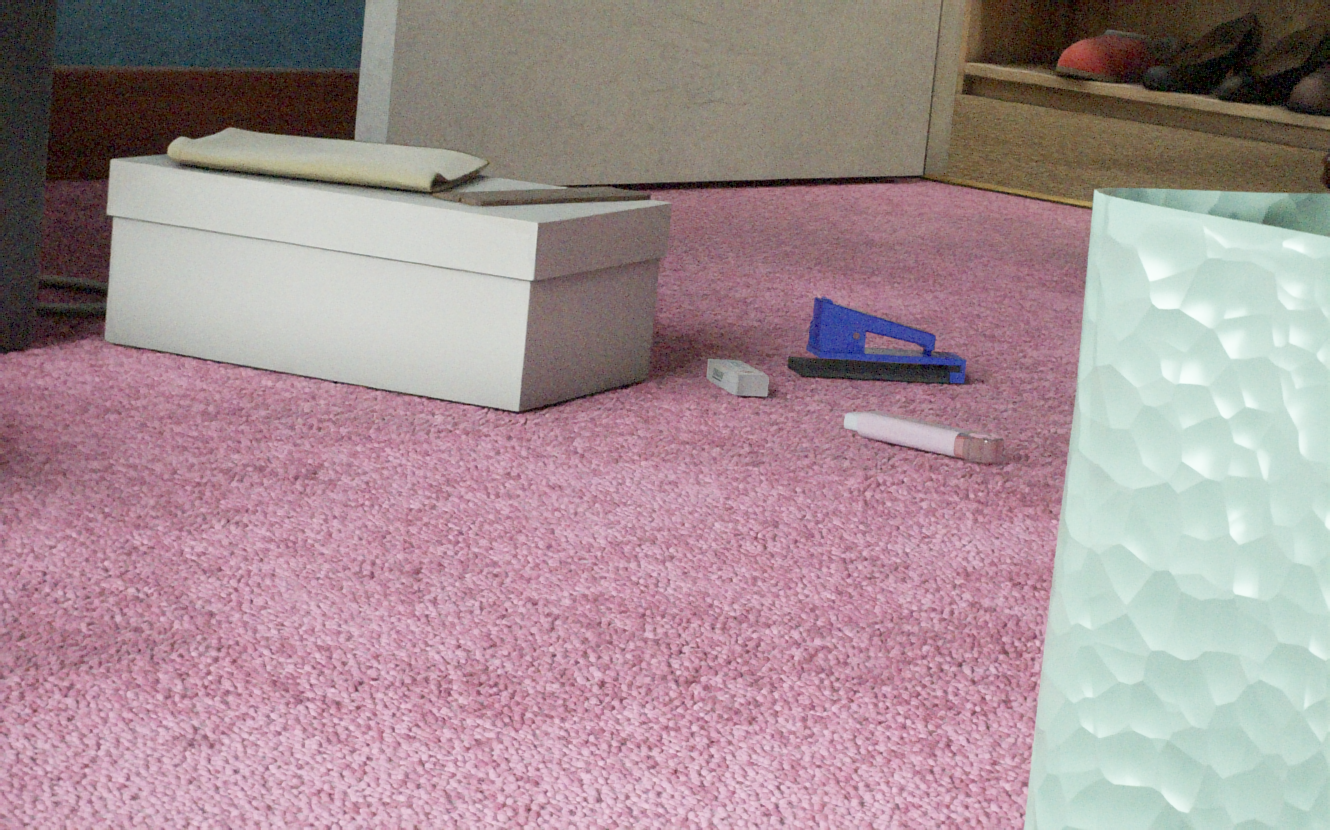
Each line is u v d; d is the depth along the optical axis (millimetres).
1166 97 5116
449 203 2330
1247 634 495
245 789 1413
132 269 2400
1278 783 492
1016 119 4996
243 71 3410
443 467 2099
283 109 3453
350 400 2301
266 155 2367
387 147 2515
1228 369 496
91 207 3103
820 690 1657
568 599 1791
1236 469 496
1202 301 499
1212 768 501
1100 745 516
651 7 3607
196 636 1650
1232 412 496
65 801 1375
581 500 2049
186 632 1650
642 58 3610
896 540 2018
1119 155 4587
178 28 3360
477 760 1482
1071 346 2853
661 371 2537
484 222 2289
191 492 1963
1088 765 517
